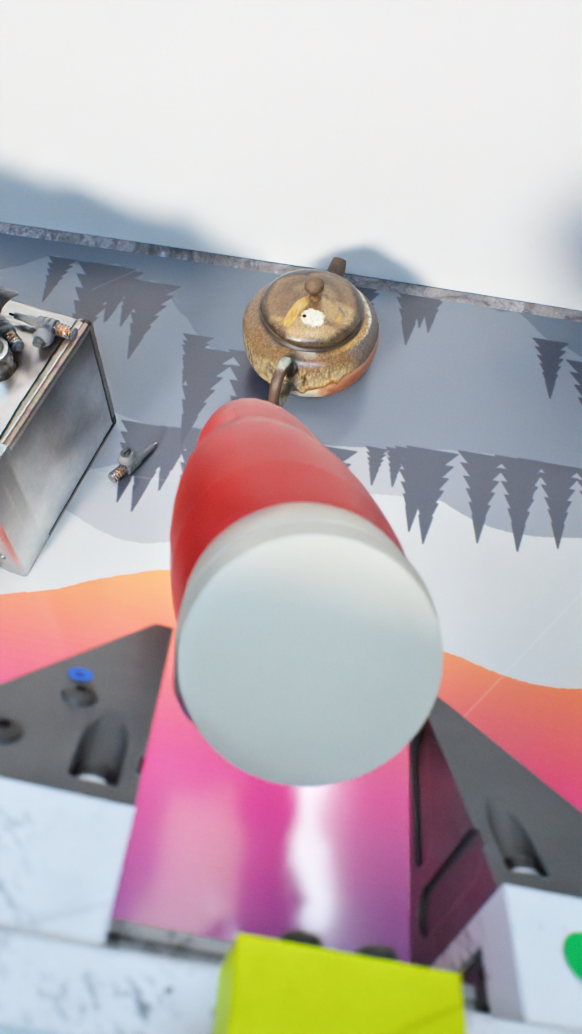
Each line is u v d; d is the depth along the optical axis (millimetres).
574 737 536
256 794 507
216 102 626
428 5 539
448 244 705
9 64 626
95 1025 90
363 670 154
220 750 155
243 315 718
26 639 553
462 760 159
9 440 497
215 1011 94
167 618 566
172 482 624
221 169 678
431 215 683
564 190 641
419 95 595
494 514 624
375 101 604
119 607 568
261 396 672
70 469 594
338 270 674
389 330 718
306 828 498
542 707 546
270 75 600
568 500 634
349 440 653
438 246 709
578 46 545
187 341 699
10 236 757
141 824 495
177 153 672
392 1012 91
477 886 130
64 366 535
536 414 677
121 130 661
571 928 119
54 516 592
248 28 573
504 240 692
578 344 721
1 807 108
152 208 725
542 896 122
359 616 152
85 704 138
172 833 493
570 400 687
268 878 482
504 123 602
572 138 603
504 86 578
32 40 606
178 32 583
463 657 562
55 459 565
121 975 95
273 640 152
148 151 675
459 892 137
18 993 90
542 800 153
